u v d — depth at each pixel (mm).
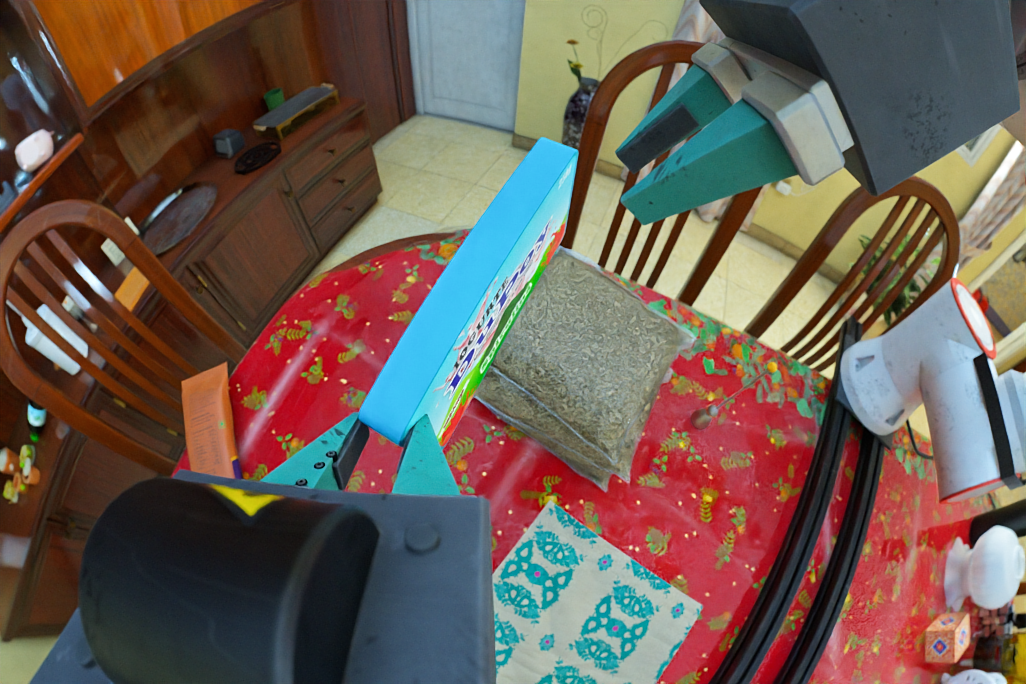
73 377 522
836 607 283
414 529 58
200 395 326
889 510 367
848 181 1251
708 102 103
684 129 111
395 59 1630
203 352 941
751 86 67
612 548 339
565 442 345
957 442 219
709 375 446
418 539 56
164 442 842
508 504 355
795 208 1521
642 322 355
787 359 471
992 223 766
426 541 56
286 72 1087
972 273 1077
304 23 1001
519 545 335
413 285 470
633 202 101
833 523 359
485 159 1849
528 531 342
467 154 1863
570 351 332
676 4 1013
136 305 648
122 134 570
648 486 374
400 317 445
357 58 1397
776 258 1724
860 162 60
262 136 1018
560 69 1464
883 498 375
